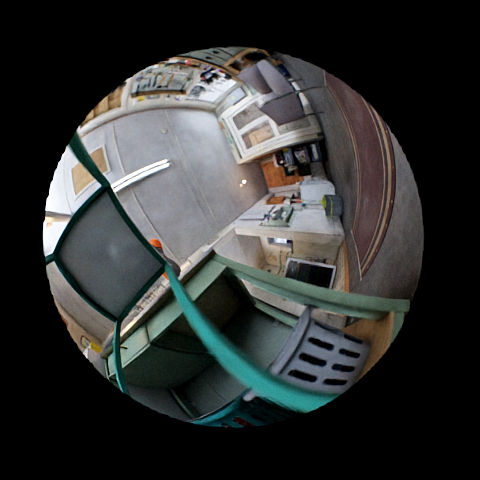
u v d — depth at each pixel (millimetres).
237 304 767
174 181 1549
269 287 314
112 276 223
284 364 100
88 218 138
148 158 1102
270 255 3662
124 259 268
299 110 447
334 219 1131
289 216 1724
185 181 1697
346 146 338
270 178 3556
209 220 2201
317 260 2519
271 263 4191
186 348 312
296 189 3156
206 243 2189
